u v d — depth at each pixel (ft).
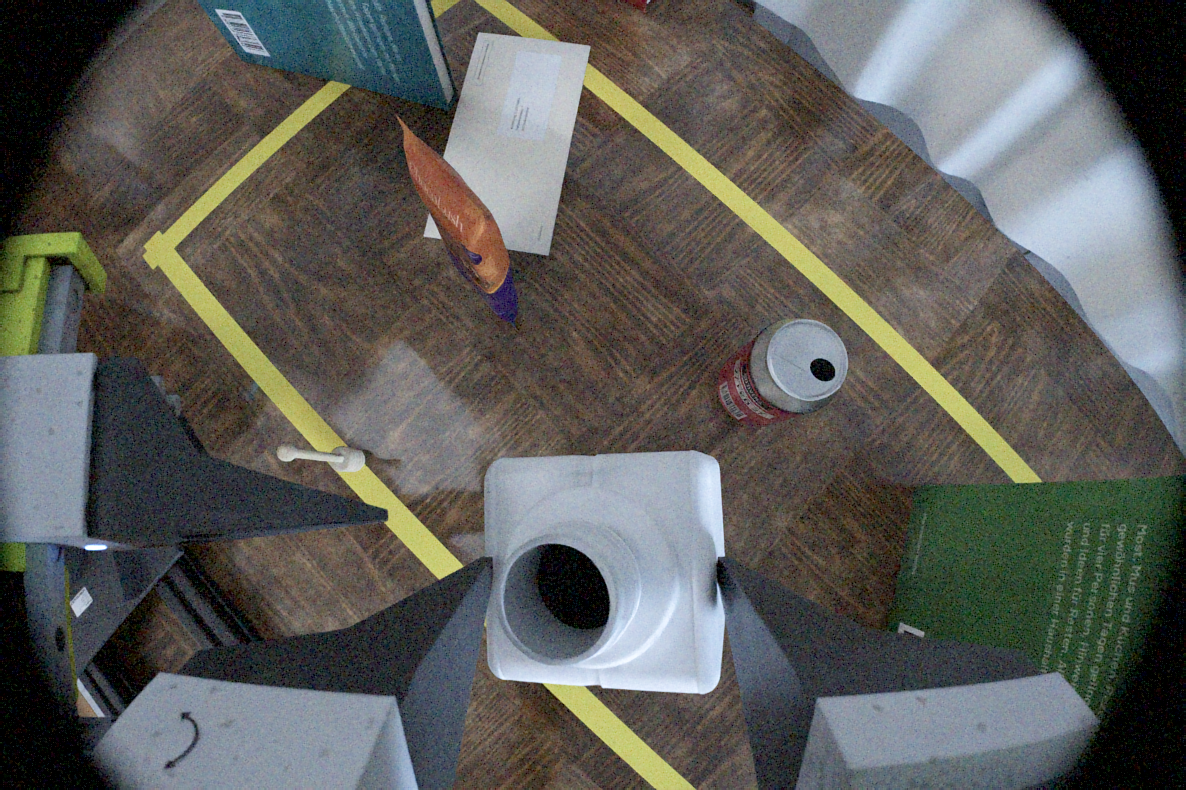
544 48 1.632
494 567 0.437
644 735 1.353
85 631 1.243
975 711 0.201
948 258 1.561
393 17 1.252
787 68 1.647
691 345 1.506
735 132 1.606
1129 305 1.379
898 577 1.415
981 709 0.202
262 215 1.544
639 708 1.364
